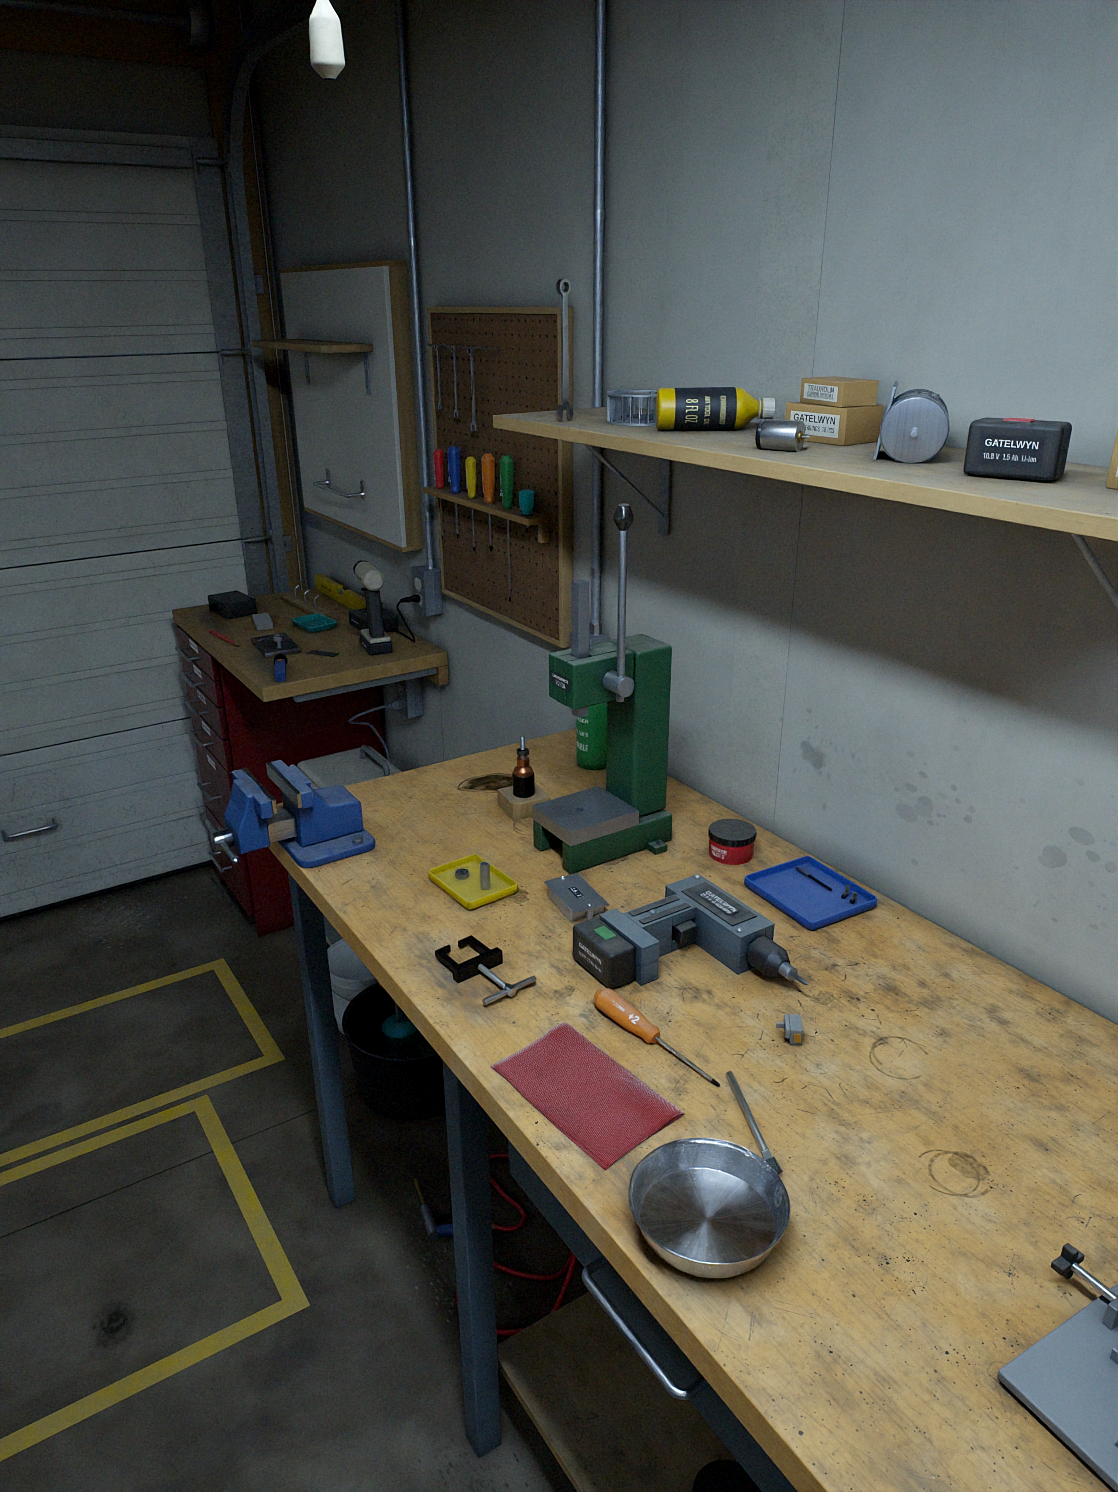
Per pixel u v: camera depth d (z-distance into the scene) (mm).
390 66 2222
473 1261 1532
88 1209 2183
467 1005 1313
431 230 2232
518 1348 1689
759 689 1681
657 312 1685
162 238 2807
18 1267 2053
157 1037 2690
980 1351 878
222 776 2961
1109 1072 1189
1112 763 1202
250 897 3063
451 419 2295
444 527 2441
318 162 2629
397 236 2365
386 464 2554
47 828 3113
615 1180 1051
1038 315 1157
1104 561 1157
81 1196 2214
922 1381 854
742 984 1348
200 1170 2277
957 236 1217
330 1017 2003
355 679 2516
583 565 2029
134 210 2750
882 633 1443
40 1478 1684
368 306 2441
